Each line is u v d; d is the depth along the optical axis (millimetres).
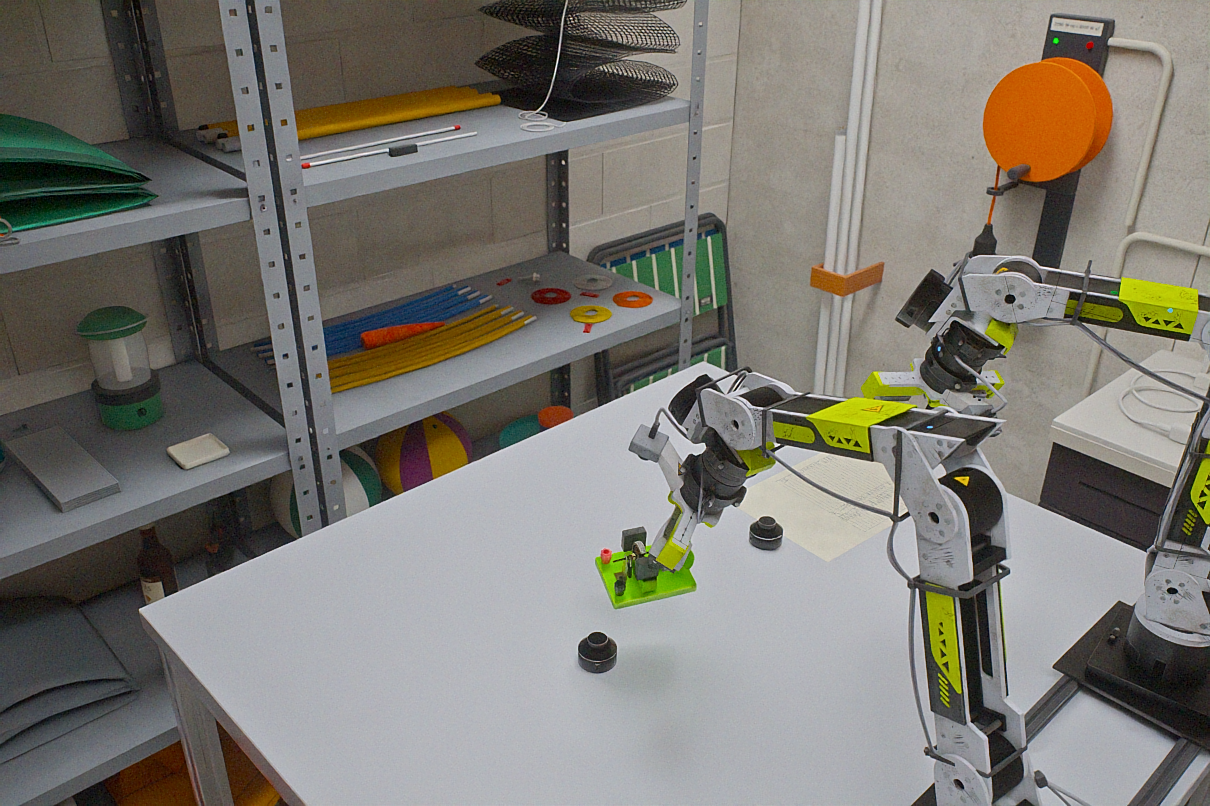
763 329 2973
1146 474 1801
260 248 1542
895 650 1366
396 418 1829
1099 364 2276
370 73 2054
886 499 1677
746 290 2974
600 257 2606
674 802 1149
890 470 929
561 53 2003
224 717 1278
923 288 1209
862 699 1288
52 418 1796
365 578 1490
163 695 1809
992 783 952
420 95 2024
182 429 1766
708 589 1473
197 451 1696
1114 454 1832
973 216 2385
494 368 1976
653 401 1963
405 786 1166
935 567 925
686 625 1406
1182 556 1204
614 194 2614
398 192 2191
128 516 1556
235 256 2000
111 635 1943
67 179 1430
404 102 1976
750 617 1421
